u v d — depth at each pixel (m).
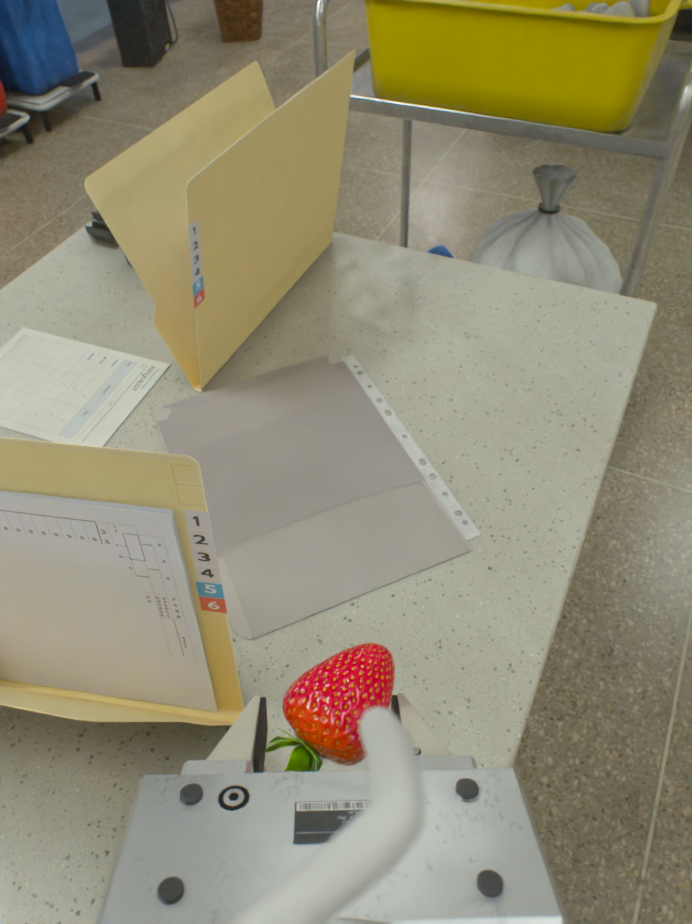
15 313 0.894
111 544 0.431
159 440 0.735
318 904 0.060
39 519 0.428
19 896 0.466
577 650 1.350
